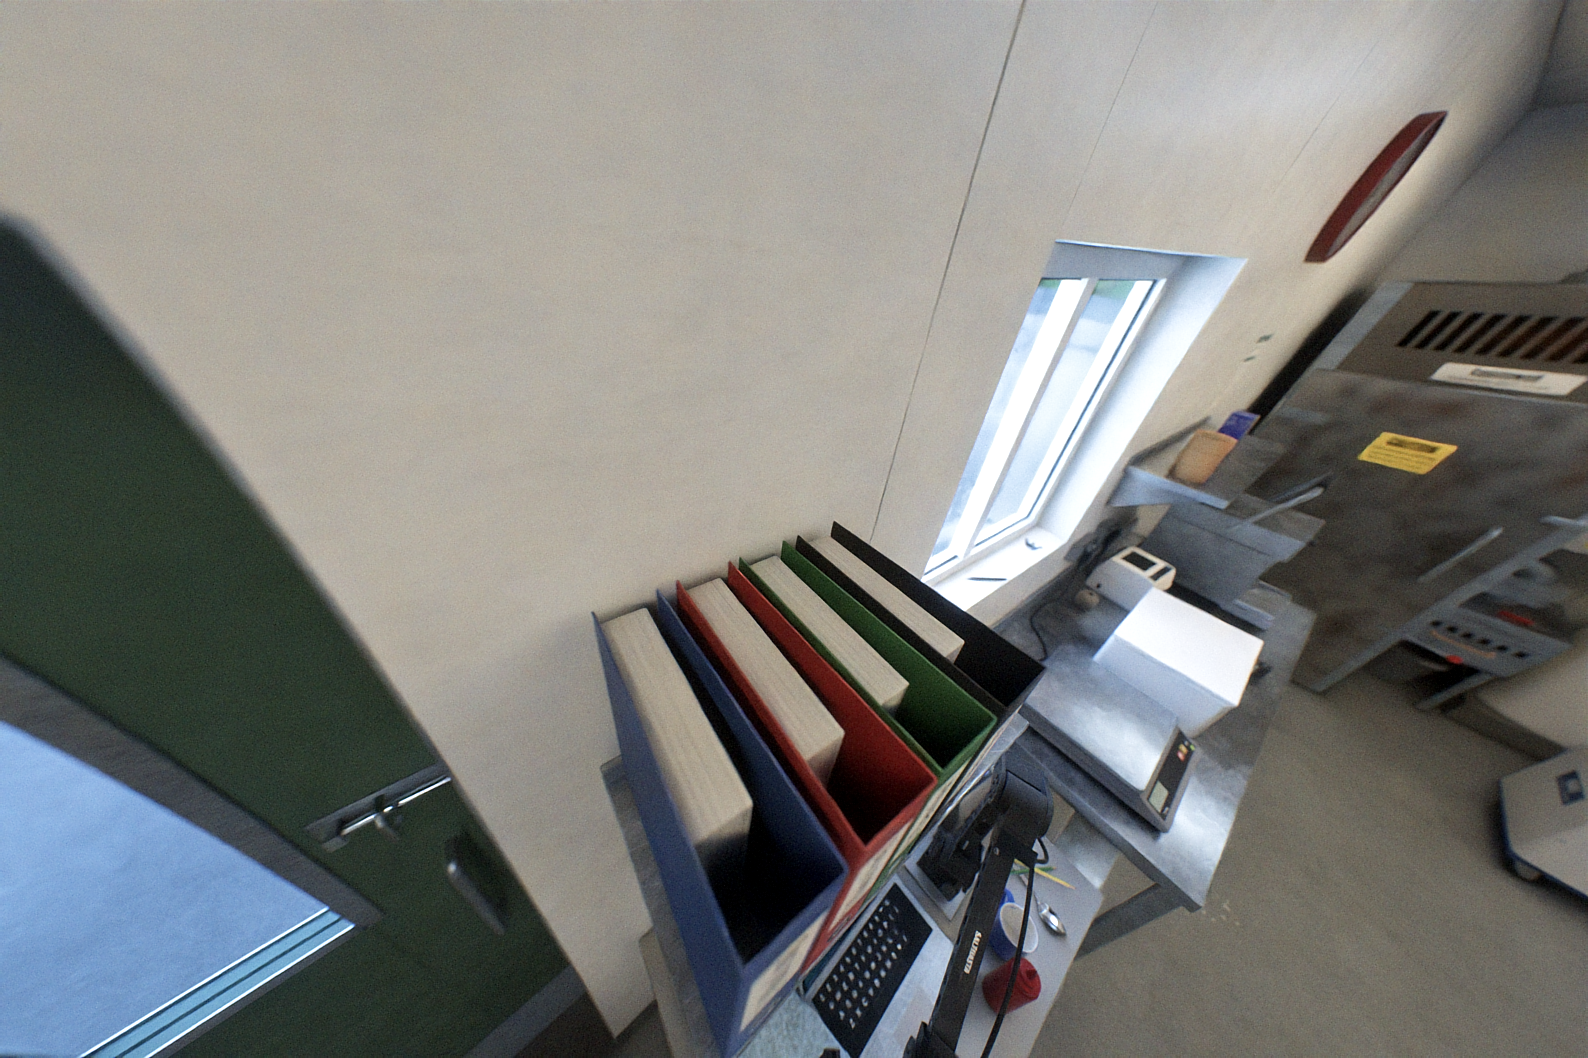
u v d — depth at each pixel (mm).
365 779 557
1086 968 1585
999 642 438
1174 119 600
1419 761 2441
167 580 365
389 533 290
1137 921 1154
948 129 392
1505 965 1801
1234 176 808
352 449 258
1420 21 927
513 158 237
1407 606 2369
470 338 263
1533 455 2038
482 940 903
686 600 444
